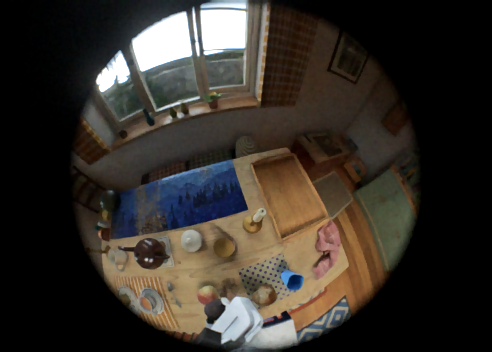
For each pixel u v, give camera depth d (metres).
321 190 1.409
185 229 0.452
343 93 0.840
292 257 0.404
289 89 0.654
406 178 0.605
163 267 0.337
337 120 1.251
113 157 0.621
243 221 0.484
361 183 1.476
